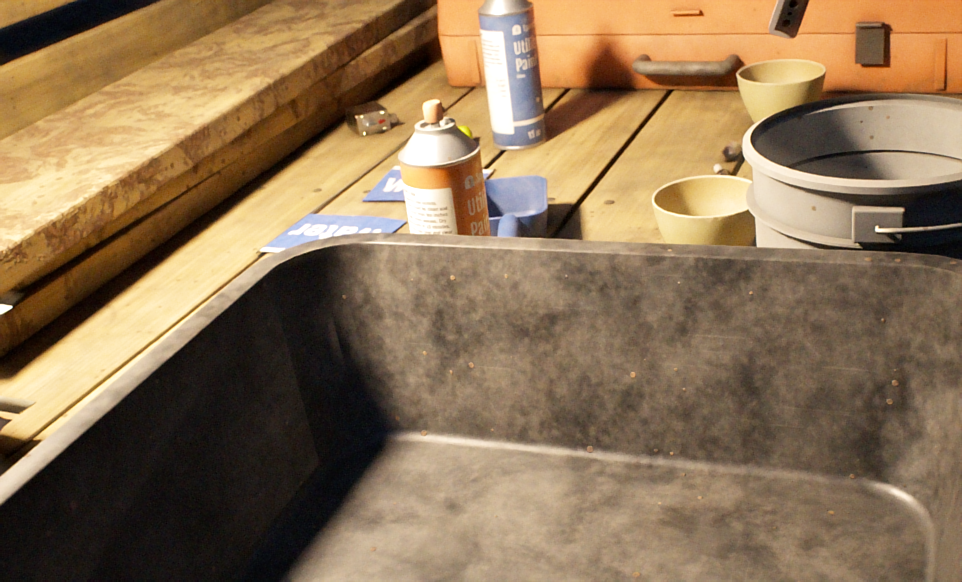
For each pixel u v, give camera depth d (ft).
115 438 2.220
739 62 4.990
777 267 2.463
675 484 2.592
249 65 4.964
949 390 2.339
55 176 3.911
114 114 4.517
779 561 2.327
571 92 5.365
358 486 2.726
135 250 4.118
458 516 2.579
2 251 3.368
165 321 3.691
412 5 5.924
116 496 2.204
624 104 5.117
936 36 4.641
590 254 2.604
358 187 4.564
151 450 2.301
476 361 2.777
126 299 3.876
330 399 2.833
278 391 2.688
